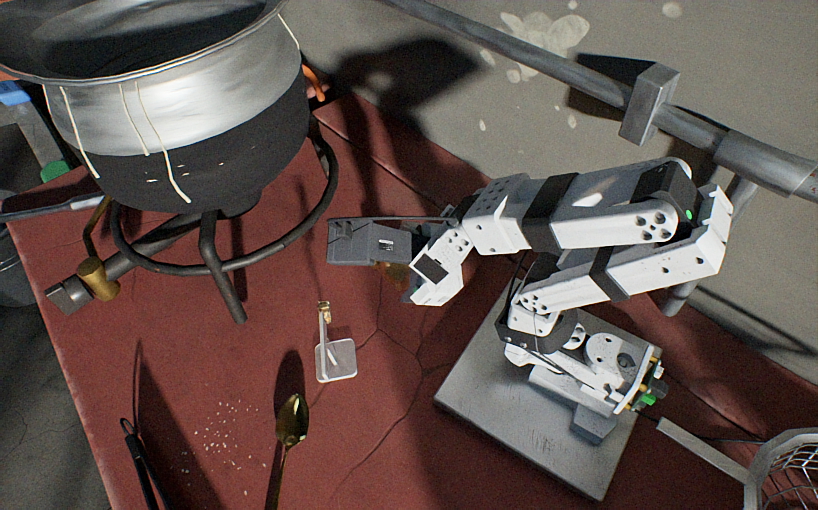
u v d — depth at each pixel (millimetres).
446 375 447
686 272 241
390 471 391
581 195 291
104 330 494
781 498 365
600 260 282
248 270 543
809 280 376
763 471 311
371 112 752
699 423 402
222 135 362
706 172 398
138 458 382
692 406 413
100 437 415
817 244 357
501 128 571
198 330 491
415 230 417
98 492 1063
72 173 683
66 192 654
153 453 404
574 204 297
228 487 385
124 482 388
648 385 339
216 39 511
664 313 478
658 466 380
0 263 1293
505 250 309
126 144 341
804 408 409
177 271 436
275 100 386
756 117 342
